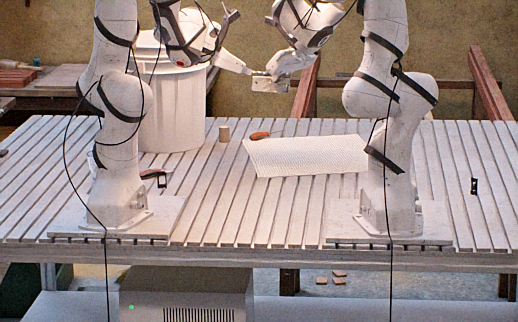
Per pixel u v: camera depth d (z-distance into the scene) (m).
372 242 2.896
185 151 3.768
